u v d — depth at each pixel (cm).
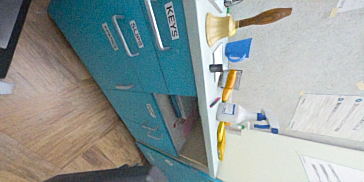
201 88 28.9
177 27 25.1
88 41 46.5
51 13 48.5
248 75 64.2
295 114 63.4
